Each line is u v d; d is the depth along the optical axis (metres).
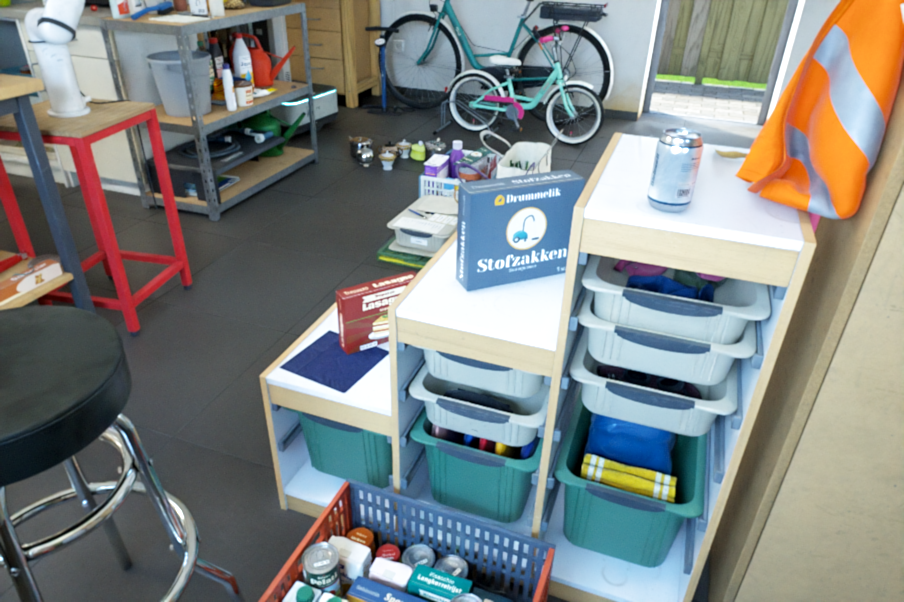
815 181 0.993
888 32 0.850
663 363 1.127
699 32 6.005
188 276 2.609
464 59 4.894
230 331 2.379
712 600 1.424
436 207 3.001
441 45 4.896
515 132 4.675
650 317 1.092
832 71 0.929
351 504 1.484
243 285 2.674
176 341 2.317
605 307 1.116
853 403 1.015
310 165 3.967
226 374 2.158
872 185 0.910
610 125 4.890
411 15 4.839
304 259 2.887
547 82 4.293
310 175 3.815
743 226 0.949
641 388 1.169
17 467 0.827
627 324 1.116
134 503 1.681
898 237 0.879
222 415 1.982
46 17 1.902
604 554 1.433
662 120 5.046
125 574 1.501
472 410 1.302
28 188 3.543
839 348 0.981
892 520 1.091
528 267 1.315
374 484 1.572
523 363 1.184
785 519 1.166
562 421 1.291
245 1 3.509
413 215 2.934
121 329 2.375
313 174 3.831
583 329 1.312
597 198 1.032
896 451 1.028
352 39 4.926
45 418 0.831
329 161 4.039
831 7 4.238
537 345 1.151
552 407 1.204
